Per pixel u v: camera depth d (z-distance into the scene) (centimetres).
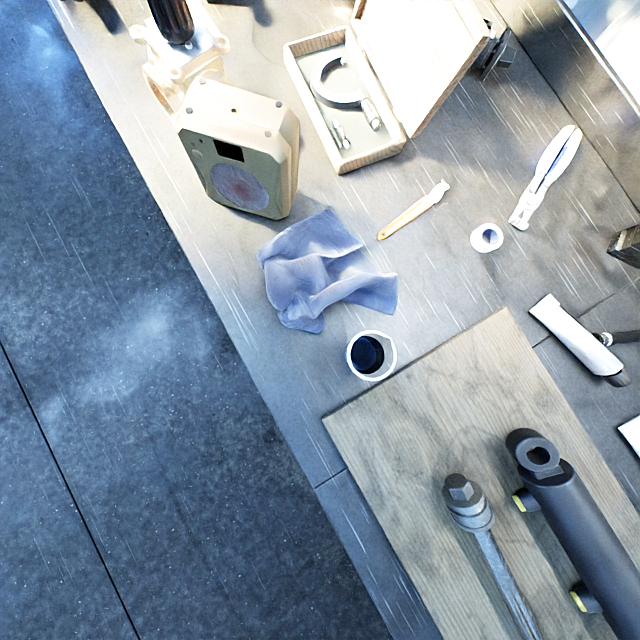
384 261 37.7
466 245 38.9
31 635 103.8
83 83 133.9
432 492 33.1
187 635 107.4
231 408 119.4
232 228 36.8
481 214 39.7
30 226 123.3
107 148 130.5
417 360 35.6
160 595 108.5
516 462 34.3
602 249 40.4
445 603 31.6
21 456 111.3
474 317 37.6
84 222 125.2
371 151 36.8
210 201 37.0
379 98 38.4
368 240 37.9
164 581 109.2
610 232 40.9
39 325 118.2
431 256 38.3
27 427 112.8
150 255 125.5
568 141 41.6
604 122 40.1
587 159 42.2
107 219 126.2
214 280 35.7
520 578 32.5
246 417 119.4
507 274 38.8
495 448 34.3
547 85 43.5
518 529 33.3
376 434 33.5
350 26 42.2
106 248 124.4
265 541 113.7
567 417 35.5
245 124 24.4
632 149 38.9
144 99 38.3
